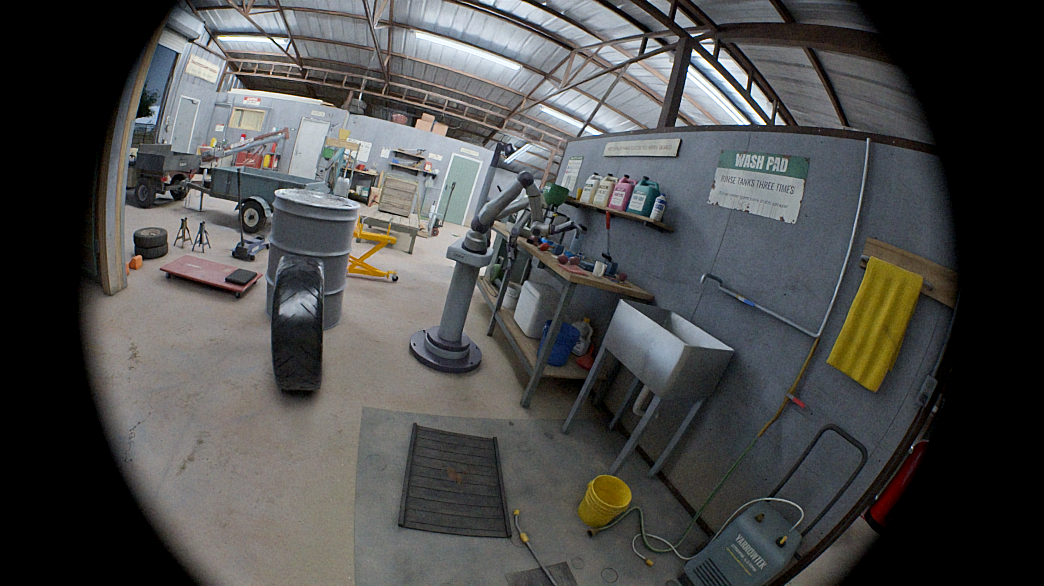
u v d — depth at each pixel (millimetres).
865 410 624
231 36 3919
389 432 1319
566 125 8378
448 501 1051
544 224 1741
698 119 5703
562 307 1724
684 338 1579
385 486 1019
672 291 1778
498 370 2242
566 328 2162
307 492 826
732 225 1436
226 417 904
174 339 1058
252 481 729
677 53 1906
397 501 972
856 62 1020
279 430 1020
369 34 5008
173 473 514
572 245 2316
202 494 541
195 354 1083
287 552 565
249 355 1330
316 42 5100
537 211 1749
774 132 1184
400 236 5434
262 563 476
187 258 1685
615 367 2034
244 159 5747
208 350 1169
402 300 2860
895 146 558
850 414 681
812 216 996
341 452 1087
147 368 778
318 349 1117
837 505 572
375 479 1032
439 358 2050
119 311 866
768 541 594
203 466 638
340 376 1554
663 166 1998
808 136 994
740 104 3540
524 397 1891
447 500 1054
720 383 1334
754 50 2001
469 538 915
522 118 8472
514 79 6515
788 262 1104
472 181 9071
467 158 8773
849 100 1493
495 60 5625
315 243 1653
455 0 3985
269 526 613
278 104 6049
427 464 1208
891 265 586
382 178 8186
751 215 1325
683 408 1503
